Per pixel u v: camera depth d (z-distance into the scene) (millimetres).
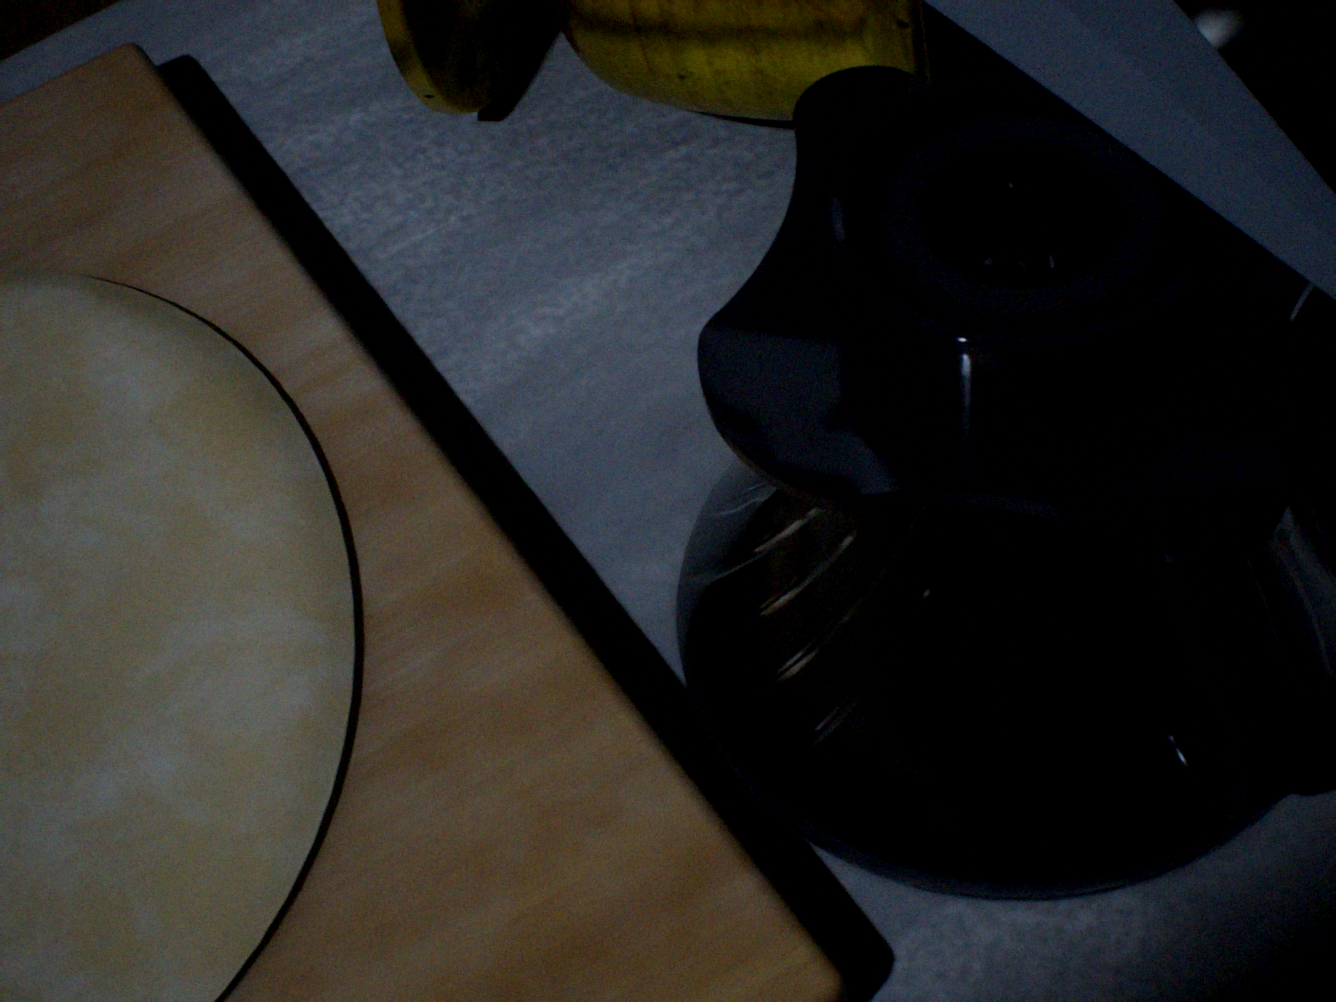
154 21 504
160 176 444
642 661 381
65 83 466
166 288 424
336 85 482
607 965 327
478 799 347
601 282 436
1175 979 333
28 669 368
